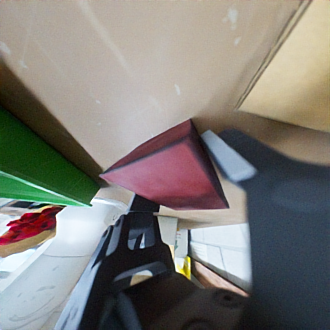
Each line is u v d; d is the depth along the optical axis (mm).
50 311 166
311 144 64
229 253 385
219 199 51
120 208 274
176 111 55
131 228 50
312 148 67
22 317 138
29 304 144
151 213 62
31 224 266
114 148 84
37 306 147
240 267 325
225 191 137
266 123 56
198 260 588
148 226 56
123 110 57
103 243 50
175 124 61
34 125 71
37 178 78
